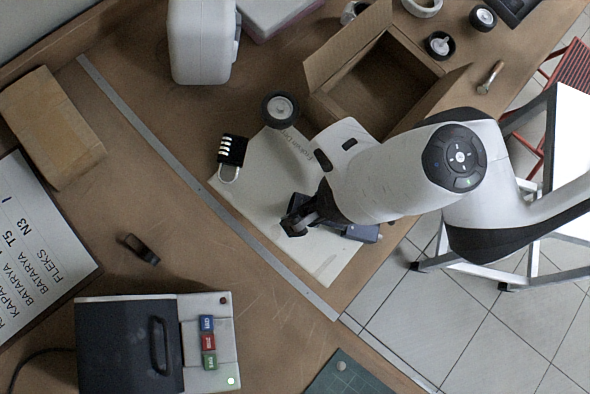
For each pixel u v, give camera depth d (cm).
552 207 52.2
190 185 65.3
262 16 75.5
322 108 72.1
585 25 259.8
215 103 71.8
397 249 162.9
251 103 74.5
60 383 47.0
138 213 60.4
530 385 162.9
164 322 46.7
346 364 64.8
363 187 50.6
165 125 66.8
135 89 66.6
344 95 82.2
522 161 202.5
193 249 62.1
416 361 149.6
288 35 82.3
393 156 46.7
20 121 51.8
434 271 165.5
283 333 63.0
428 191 44.7
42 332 48.4
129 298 46.9
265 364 60.2
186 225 62.9
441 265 144.8
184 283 59.7
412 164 44.7
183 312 52.0
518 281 155.6
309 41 83.8
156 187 62.9
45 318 49.1
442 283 165.0
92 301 45.1
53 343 48.6
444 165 44.5
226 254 63.9
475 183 46.0
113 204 59.2
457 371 154.0
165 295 50.0
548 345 172.8
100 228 57.1
